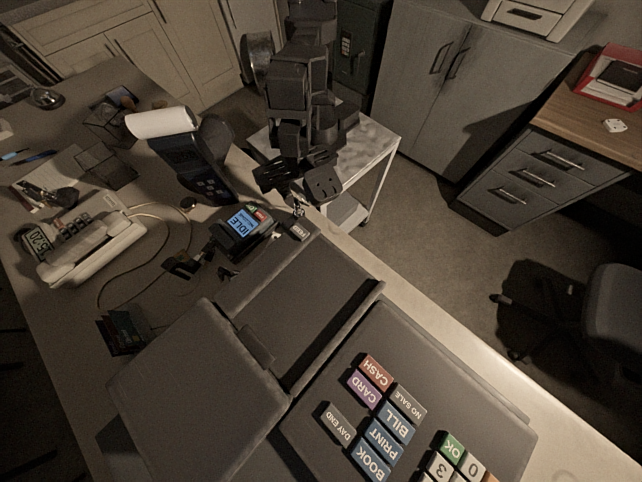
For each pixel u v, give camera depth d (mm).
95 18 1258
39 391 1164
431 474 211
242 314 240
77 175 559
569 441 316
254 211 452
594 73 897
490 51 947
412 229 1477
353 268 257
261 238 456
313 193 259
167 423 175
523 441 222
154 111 303
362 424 233
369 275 253
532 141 924
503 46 909
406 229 1479
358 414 237
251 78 2150
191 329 204
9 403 1146
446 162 1473
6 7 1056
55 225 462
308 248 270
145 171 566
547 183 963
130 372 192
